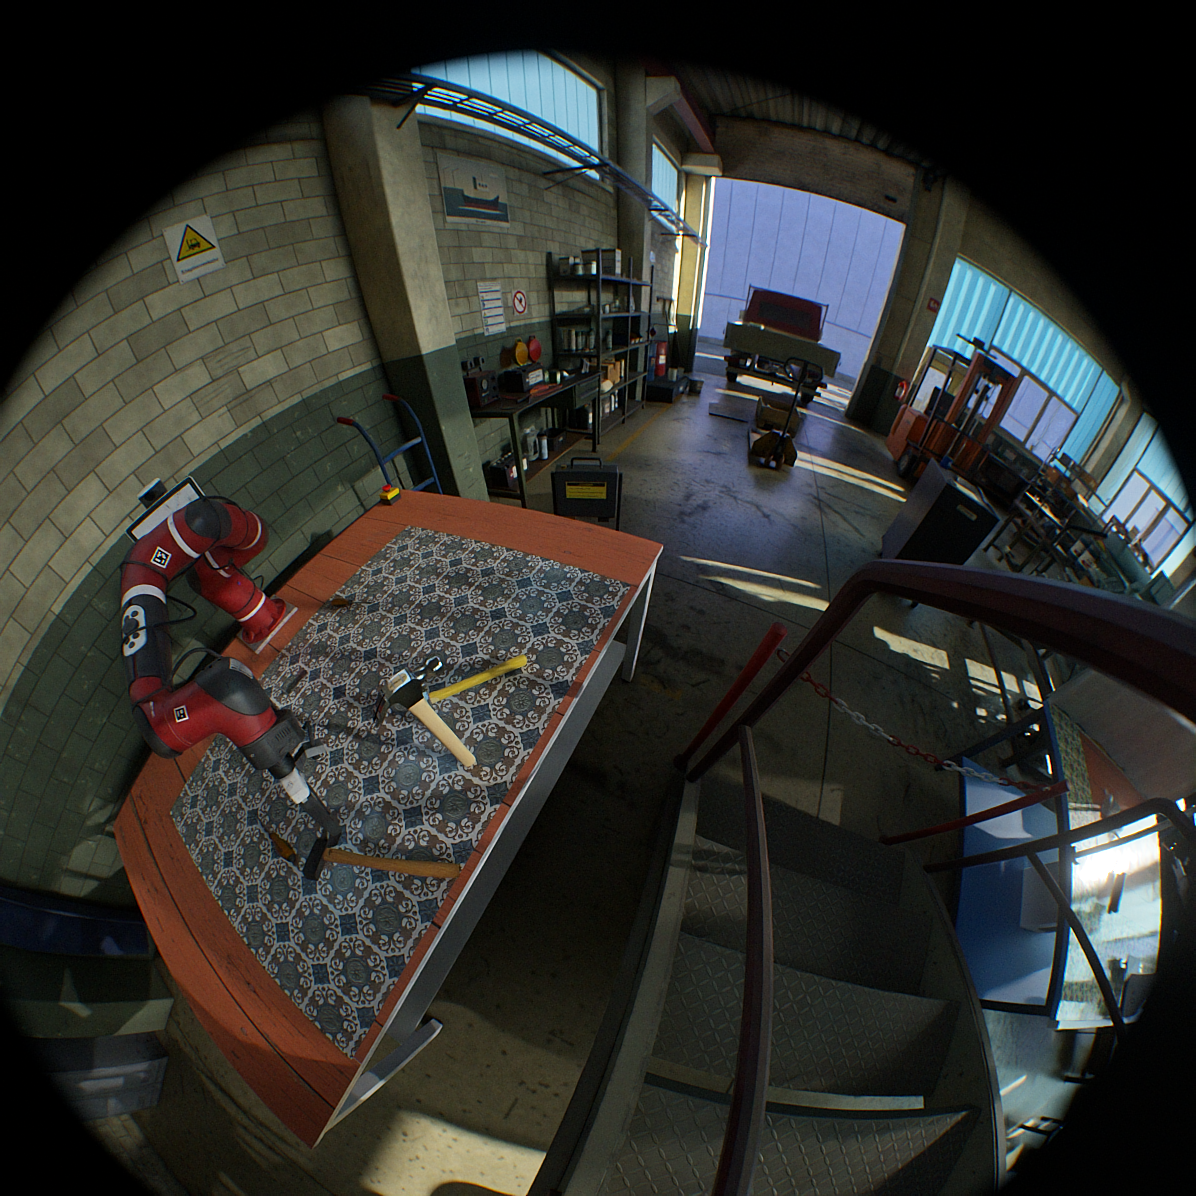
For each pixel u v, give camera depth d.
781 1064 0.503
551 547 1.049
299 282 0.665
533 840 1.383
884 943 0.746
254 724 0.389
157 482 0.444
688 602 2.005
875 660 1.761
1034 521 1.665
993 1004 0.449
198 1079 0.616
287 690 0.820
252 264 0.436
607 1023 0.635
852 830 1.298
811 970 0.751
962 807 1.084
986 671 1.687
